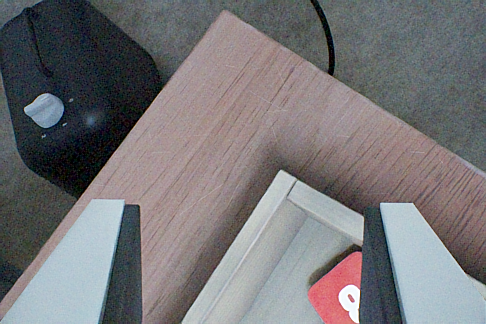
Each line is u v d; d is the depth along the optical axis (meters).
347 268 0.604
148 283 0.673
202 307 0.610
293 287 0.624
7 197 1.753
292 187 0.614
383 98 1.532
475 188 0.606
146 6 1.766
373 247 0.154
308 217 0.635
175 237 0.676
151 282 0.672
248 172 0.670
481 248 0.593
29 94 1.493
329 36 1.508
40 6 1.543
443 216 0.609
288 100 0.676
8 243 1.721
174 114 0.708
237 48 0.705
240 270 0.612
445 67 1.509
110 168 0.714
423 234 0.156
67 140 1.453
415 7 1.560
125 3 1.787
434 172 0.620
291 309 0.620
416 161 0.626
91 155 1.478
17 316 0.136
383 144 0.639
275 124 0.674
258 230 0.612
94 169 1.504
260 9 1.671
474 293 0.142
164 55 1.718
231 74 0.700
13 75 1.518
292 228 0.629
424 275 0.146
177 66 1.700
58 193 1.713
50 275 0.145
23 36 1.534
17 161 1.769
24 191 1.742
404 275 0.146
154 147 0.705
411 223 0.158
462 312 0.138
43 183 1.732
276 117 0.675
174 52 1.711
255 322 0.627
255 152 0.673
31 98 1.489
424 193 0.618
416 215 0.161
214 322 0.614
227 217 0.666
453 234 0.603
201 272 0.660
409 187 0.623
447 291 0.142
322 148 0.655
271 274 0.633
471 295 0.142
